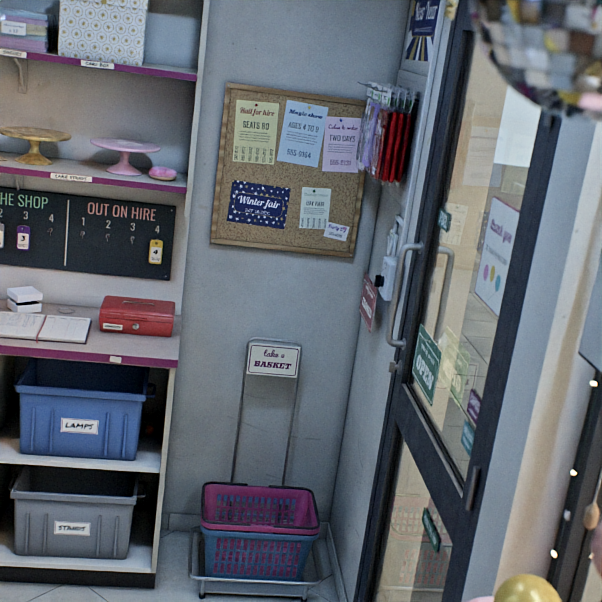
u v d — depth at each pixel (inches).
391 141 106.24
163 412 131.52
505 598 57.25
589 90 29.77
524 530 68.69
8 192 118.60
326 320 130.87
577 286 63.02
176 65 116.61
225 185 122.43
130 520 120.20
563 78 29.72
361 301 123.53
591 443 64.82
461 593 77.20
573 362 64.80
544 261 66.09
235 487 131.78
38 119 116.69
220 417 133.62
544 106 32.01
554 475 67.50
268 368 127.88
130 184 109.99
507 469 69.49
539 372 65.11
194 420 133.28
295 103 120.14
